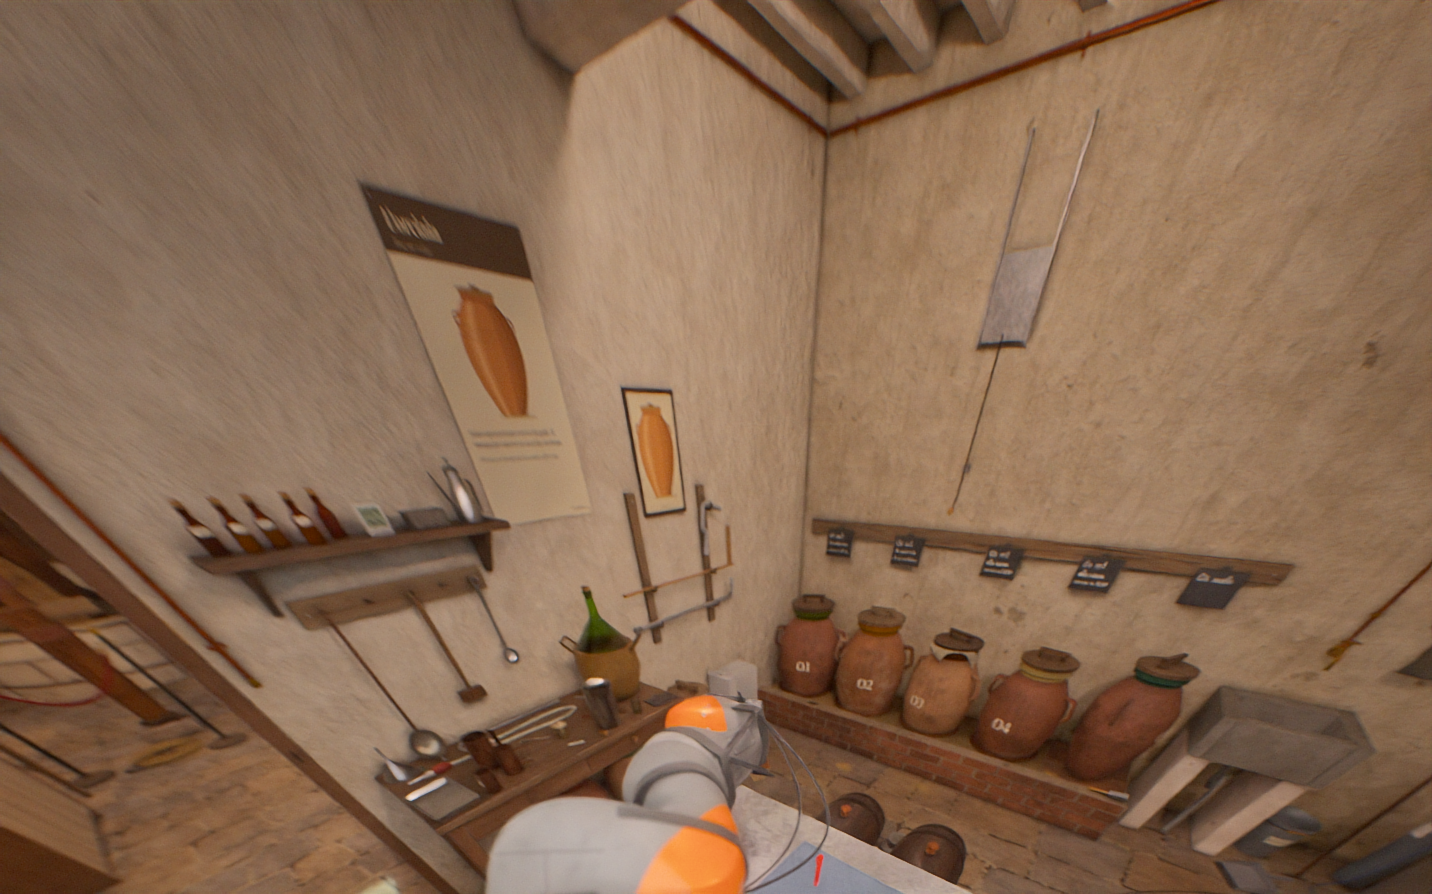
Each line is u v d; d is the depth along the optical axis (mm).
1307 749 1880
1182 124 1404
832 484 2723
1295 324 1505
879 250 1980
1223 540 1916
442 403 1314
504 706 1912
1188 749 2166
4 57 707
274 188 946
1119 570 2156
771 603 3129
